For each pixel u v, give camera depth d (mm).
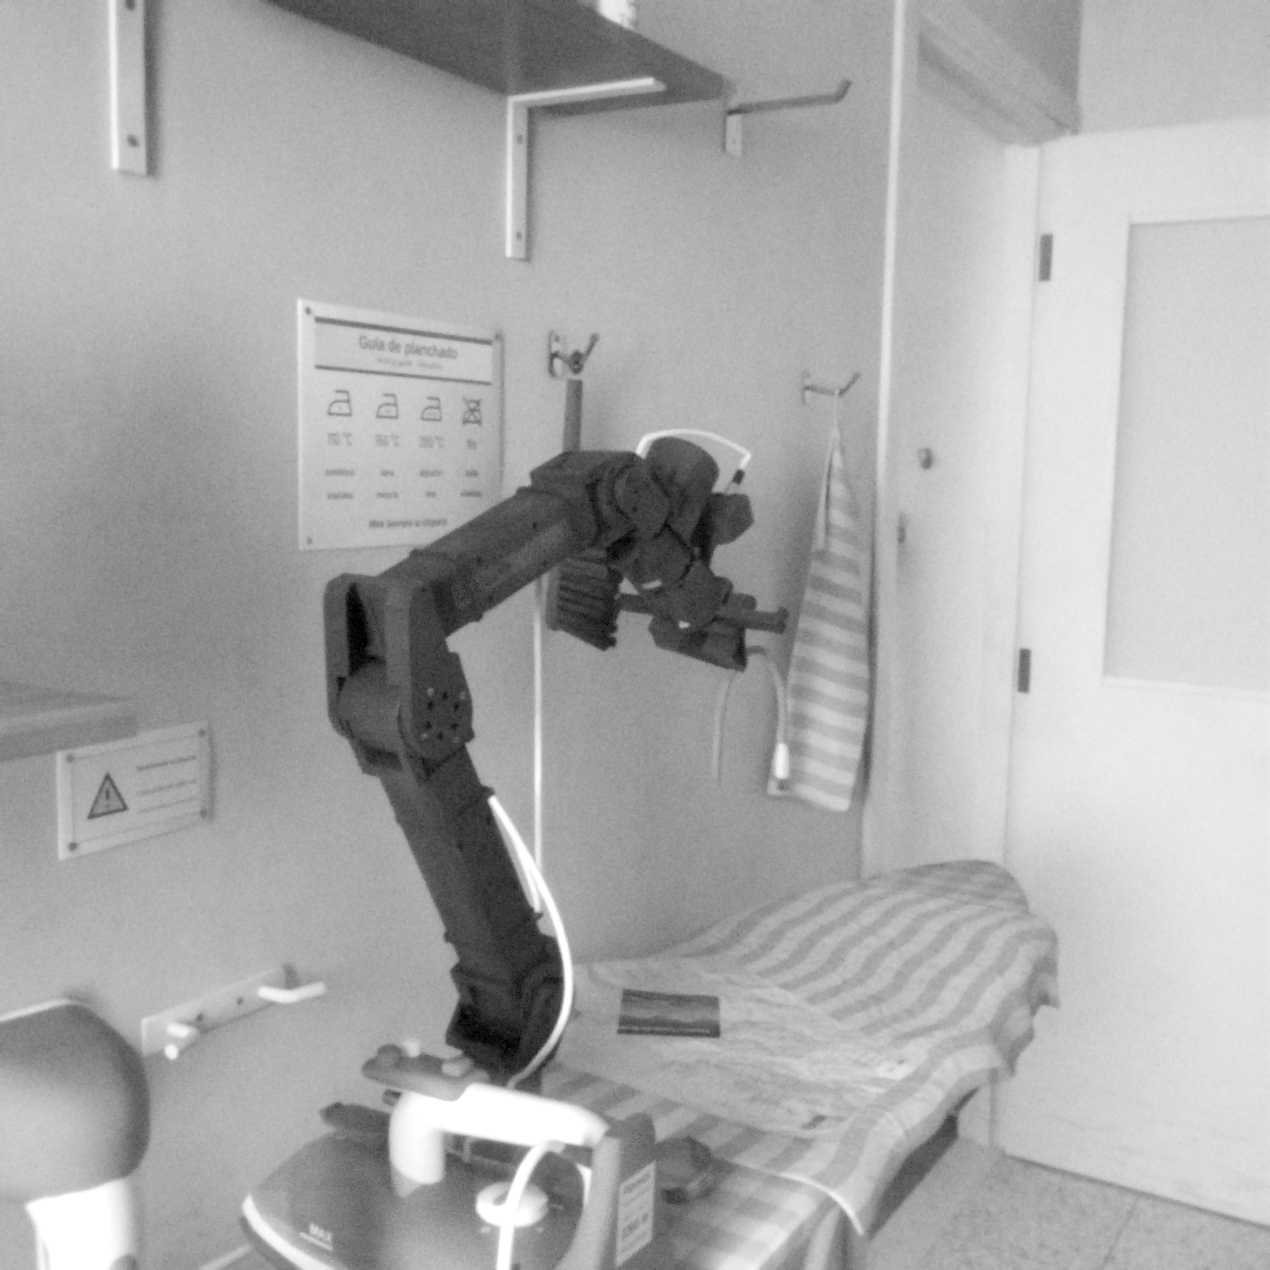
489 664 1364
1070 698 2883
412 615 951
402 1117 915
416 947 1302
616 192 1490
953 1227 2750
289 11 1086
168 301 1010
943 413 3130
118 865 1010
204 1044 1092
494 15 1080
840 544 1897
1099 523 2825
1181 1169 2845
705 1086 1237
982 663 3012
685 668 1695
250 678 1104
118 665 997
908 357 3158
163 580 1025
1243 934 2746
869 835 2213
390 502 1222
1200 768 2763
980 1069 1324
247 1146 1139
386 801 1251
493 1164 1077
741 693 1827
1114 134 2749
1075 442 2836
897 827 3265
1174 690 2772
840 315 2001
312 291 1129
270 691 1123
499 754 1389
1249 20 2766
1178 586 2771
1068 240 2811
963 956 1584
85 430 959
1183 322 2727
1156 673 2806
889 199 2109
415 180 1222
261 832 1126
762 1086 1240
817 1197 1061
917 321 3141
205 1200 1105
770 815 1929
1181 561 2764
